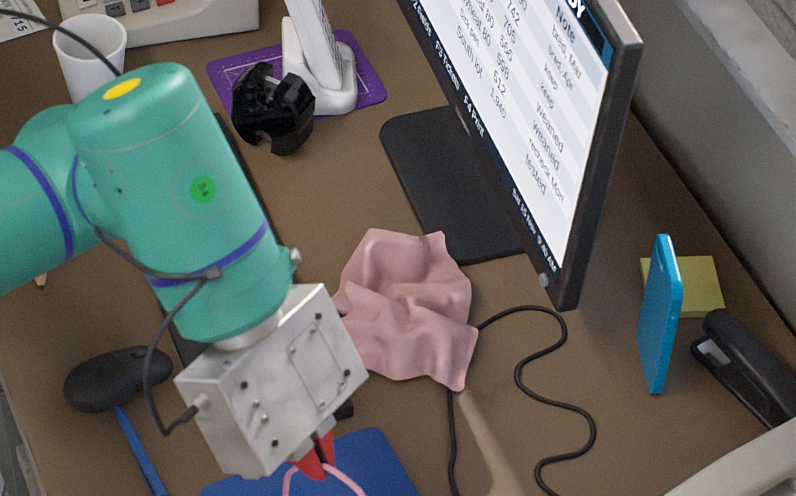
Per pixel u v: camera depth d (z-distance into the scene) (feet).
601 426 6.372
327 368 5.039
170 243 4.699
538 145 6.208
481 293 6.744
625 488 6.210
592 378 6.506
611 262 6.858
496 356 6.557
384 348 6.436
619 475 6.243
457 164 7.107
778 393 6.287
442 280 6.710
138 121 4.581
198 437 6.296
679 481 6.235
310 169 7.124
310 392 4.995
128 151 4.604
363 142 7.226
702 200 7.269
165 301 4.826
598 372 6.524
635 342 6.616
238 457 4.917
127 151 4.604
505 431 6.347
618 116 5.713
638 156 7.216
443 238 6.794
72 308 6.647
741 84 6.567
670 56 7.199
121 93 4.680
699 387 6.494
